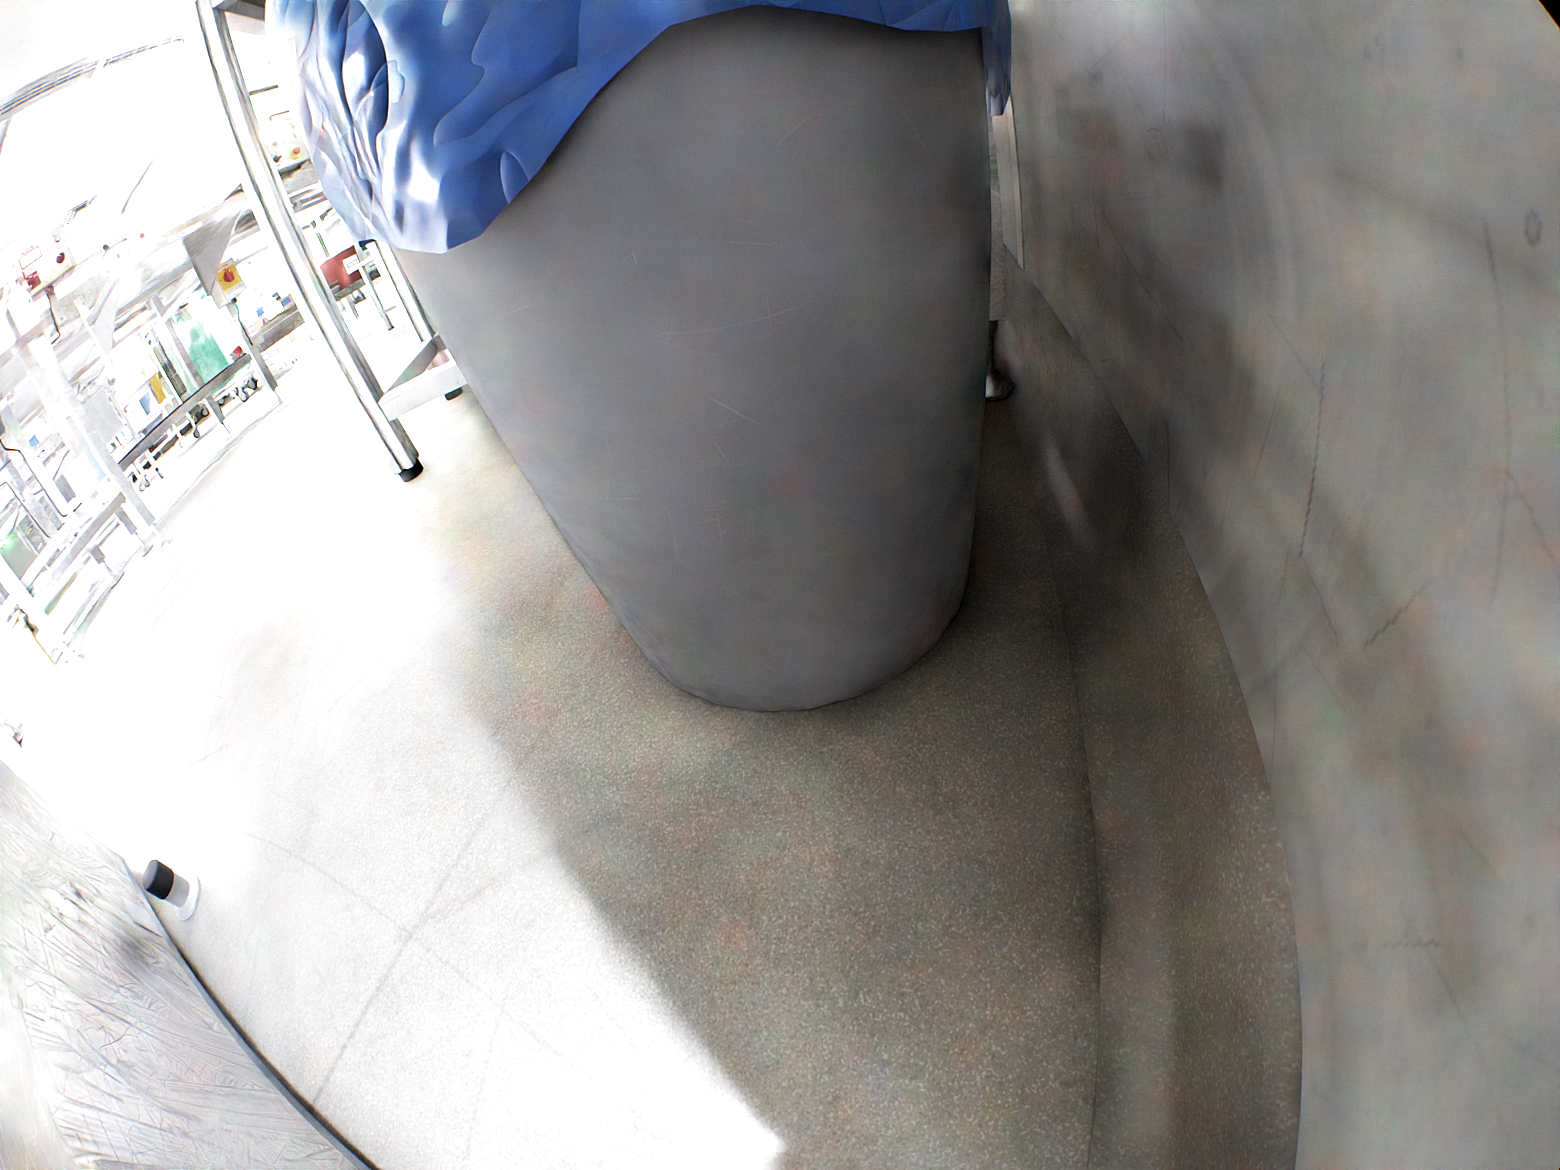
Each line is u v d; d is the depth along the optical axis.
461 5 0.085
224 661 0.595
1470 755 0.059
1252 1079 0.102
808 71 0.125
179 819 0.403
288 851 0.358
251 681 0.541
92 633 0.986
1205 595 0.219
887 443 0.236
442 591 0.558
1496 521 0.053
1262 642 0.168
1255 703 0.171
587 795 0.355
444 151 0.119
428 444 0.891
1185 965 0.180
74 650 0.966
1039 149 0.380
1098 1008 0.204
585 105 0.117
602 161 0.136
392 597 0.577
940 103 0.150
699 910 0.289
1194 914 0.185
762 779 0.340
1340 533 0.118
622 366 0.191
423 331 0.932
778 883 0.292
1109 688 0.315
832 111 0.136
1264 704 0.165
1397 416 0.085
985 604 0.394
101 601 1.178
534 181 0.139
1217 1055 0.130
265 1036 0.240
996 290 0.497
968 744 0.324
